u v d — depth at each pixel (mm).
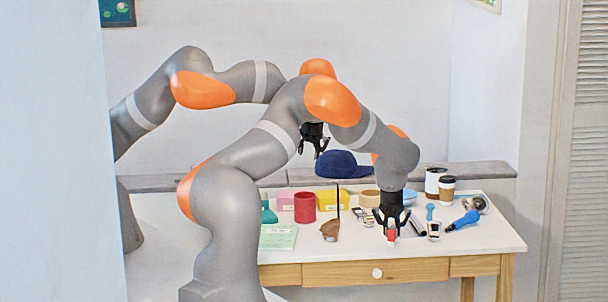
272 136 2060
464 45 3808
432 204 2920
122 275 989
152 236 2692
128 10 3895
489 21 3387
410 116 4152
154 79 2395
